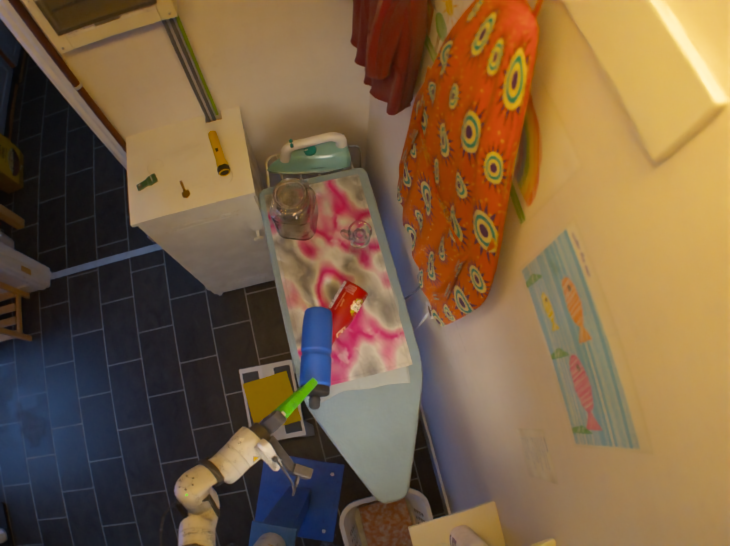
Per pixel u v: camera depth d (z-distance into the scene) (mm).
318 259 1408
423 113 790
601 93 409
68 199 2425
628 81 345
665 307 392
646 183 382
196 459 2042
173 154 1358
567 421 647
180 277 2298
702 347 348
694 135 307
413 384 1306
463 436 1364
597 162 450
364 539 1945
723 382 326
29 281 2125
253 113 1467
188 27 1046
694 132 300
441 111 652
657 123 326
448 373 1386
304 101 1479
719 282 316
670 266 374
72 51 983
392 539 1897
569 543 702
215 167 1344
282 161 1447
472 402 1181
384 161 1582
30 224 2379
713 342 333
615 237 452
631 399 472
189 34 1070
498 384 944
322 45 1247
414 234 1122
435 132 721
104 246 2343
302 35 1189
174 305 2256
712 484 346
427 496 2009
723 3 236
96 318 2228
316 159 1454
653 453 438
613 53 351
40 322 2214
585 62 418
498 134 504
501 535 1117
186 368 2167
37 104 2633
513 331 803
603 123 421
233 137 1375
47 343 2183
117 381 2138
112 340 2197
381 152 1593
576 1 374
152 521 1946
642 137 349
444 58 595
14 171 2362
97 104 1194
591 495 603
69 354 2170
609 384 516
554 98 496
